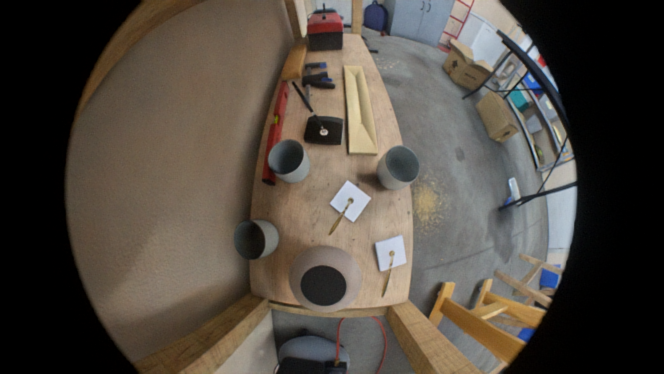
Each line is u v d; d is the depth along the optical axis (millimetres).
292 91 512
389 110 439
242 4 184
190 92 184
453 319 259
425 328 159
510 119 343
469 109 667
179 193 198
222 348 120
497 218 459
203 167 267
